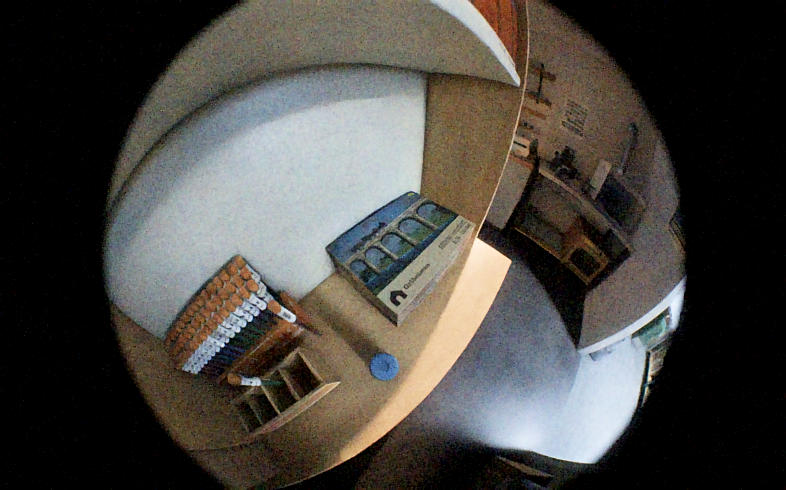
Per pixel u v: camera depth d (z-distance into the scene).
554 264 1.382
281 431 0.179
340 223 0.393
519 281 1.292
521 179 1.138
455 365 0.922
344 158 0.299
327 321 0.381
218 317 0.162
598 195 0.805
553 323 0.990
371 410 0.251
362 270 0.347
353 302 0.415
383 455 0.518
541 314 1.066
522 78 0.152
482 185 0.407
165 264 0.093
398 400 0.267
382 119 0.299
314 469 0.120
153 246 0.066
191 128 0.062
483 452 0.447
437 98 0.320
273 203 0.239
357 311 0.400
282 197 0.247
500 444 0.457
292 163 0.227
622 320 0.358
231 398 0.173
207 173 0.120
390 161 0.397
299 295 0.405
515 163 1.095
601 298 0.761
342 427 0.218
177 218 0.100
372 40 0.080
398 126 0.342
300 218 0.300
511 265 1.406
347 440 0.196
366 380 0.296
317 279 0.432
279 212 0.257
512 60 0.117
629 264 0.454
